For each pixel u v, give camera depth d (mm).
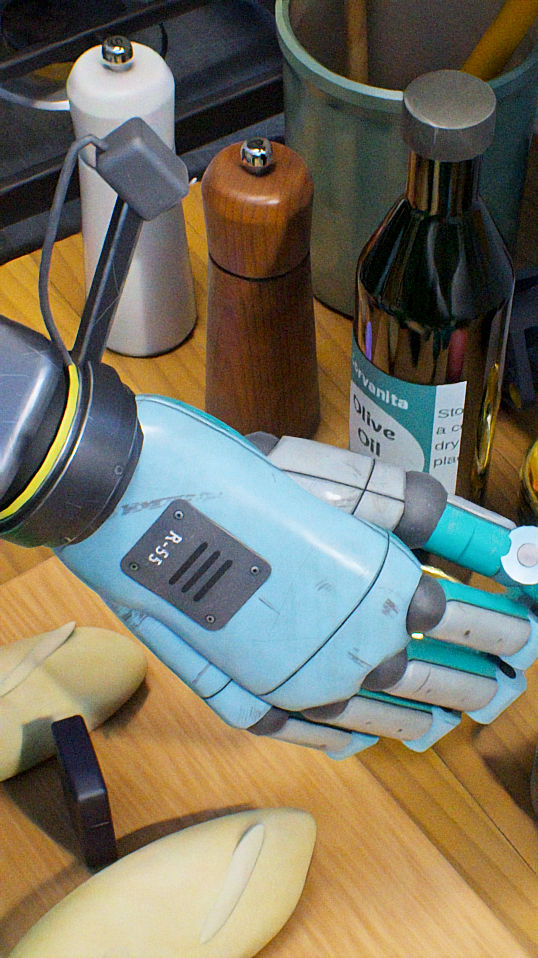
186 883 681
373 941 713
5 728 731
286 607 603
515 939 717
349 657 609
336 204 896
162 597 607
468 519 626
